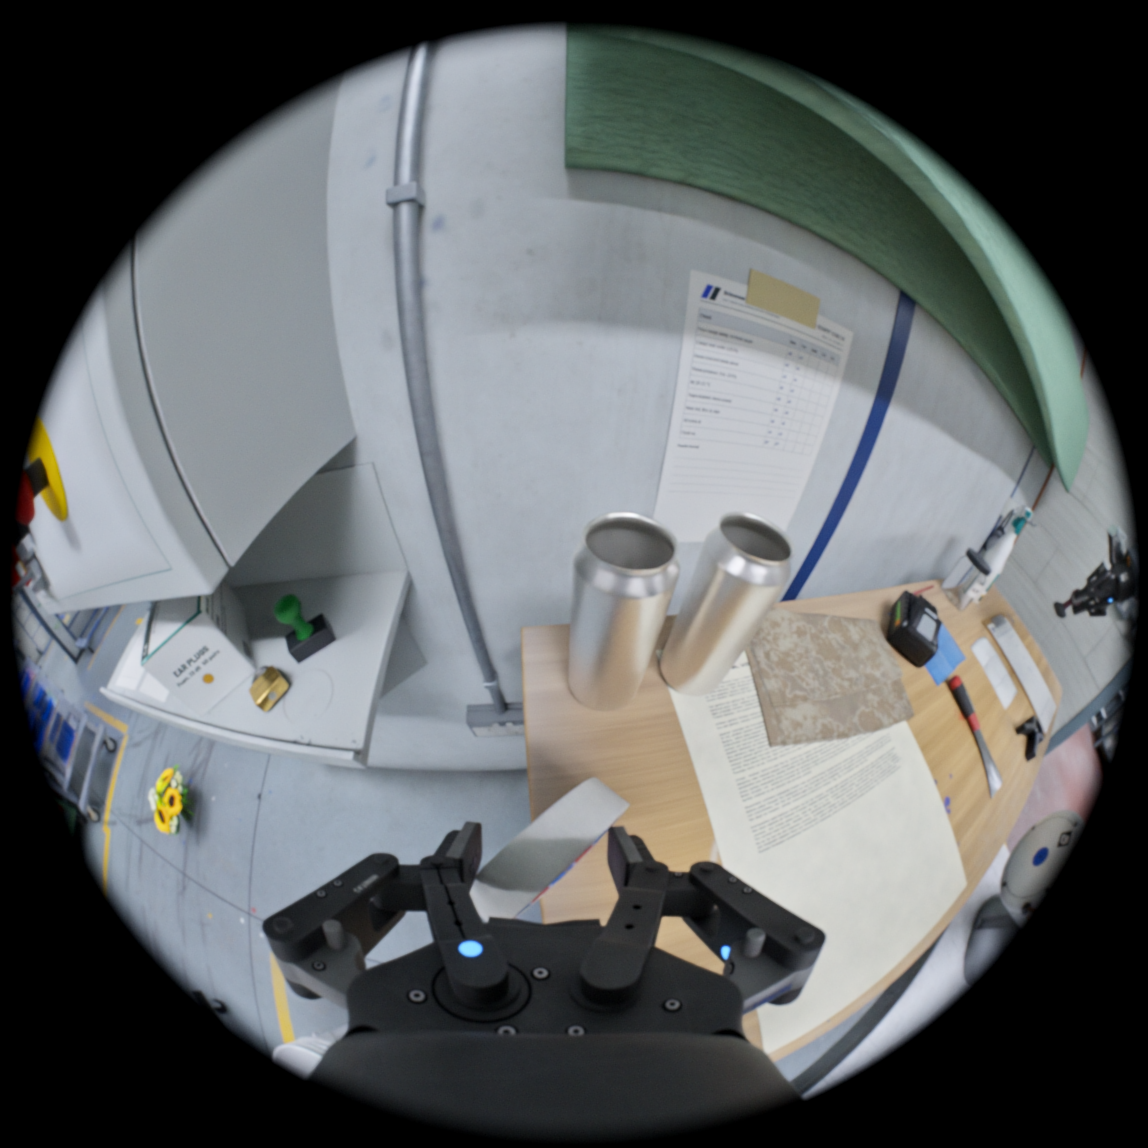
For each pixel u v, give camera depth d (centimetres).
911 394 24.8
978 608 38.7
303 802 78.1
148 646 13.2
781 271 17.4
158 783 44.9
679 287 19.5
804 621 35.2
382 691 33.3
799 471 33.4
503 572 39.4
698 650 24.4
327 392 18.8
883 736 23.9
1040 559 43.2
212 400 8.1
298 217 7.4
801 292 18.4
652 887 7.4
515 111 6.4
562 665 31.8
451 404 24.9
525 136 8.6
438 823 83.9
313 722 21.9
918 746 22.0
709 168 9.9
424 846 77.5
